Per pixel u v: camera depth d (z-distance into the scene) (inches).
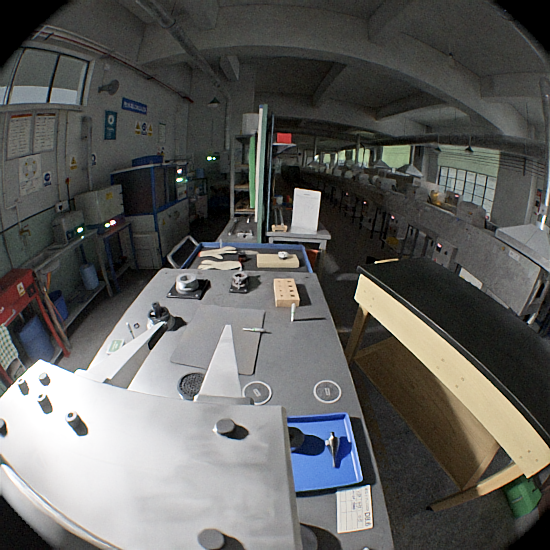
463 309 28.13
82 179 67.56
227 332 5.86
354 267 125.21
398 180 287.26
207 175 208.16
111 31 31.90
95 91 51.28
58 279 61.07
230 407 2.46
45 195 46.85
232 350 4.95
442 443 26.07
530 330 21.89
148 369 19.71
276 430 2.15
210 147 193.70
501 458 24.17
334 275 114.78
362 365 45.47
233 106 173.47
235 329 26.65
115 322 70.06
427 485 27.23
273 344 25.10
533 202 109.15
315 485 11.45
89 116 53.92
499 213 164.68
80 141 57.61
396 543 16.01
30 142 29.13
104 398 2.11
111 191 74.90
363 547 6.14
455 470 20.14
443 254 80.33
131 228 94.25
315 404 18.37
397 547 14.94
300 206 64.55
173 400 2.43
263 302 32.26
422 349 28.03
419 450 36.37
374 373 43.33
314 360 23.23
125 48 51.04
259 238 60.62
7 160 21.34
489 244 54.27
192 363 21.31
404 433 41.61
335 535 7.52
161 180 101.43
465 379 20.55
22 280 31.63
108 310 75.40
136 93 84.24
